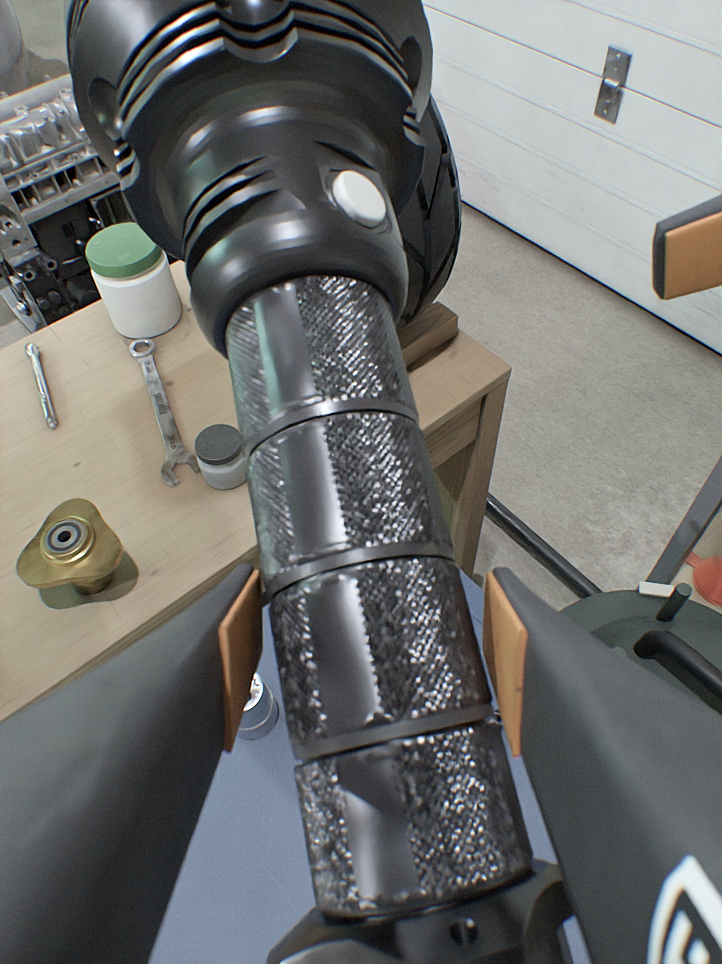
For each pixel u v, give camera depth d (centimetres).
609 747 6.7
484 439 90.4
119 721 6.9
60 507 65.5
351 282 13.6
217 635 9.9
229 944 35.5
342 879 10.0
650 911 5.3
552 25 169.8
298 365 12.6
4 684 61.9
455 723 10.6
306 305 13.1
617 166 177.2
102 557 62.1
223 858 37.9
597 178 183.8
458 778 10.2
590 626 96.8
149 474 75.2
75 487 74.6
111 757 6.4
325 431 12.1
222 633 9.9
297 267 13.1
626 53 158.7
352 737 10.4
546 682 8.7
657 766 6.1
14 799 5.5
